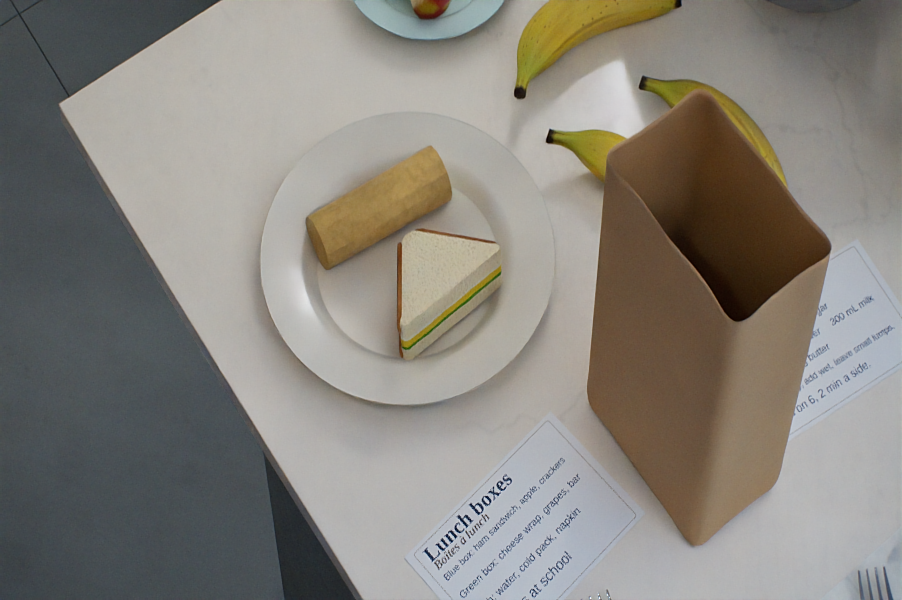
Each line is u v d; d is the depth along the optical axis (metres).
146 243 1.519
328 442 1.433
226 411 2.524
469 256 1.451
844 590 1.371
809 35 1.617
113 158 1.559
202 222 1.528
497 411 1.445
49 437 2.506
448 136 1.542
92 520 2.448
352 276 1.495
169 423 2.515
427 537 1.394
